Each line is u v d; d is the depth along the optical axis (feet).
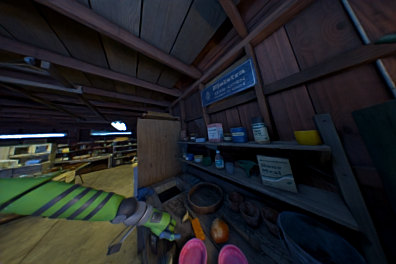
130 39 2.113
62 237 3.498
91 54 2.614
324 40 1.430
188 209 2.022
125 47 2.488
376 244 0.849
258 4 1.917
